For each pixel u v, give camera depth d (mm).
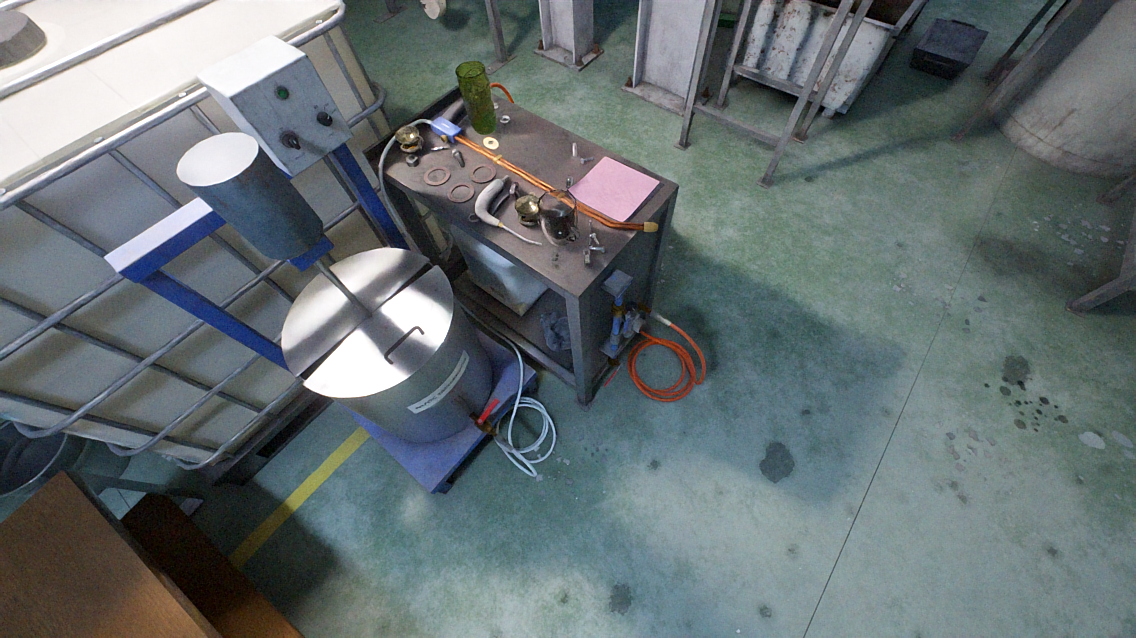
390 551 1411
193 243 852
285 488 1522
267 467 1561
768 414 1583
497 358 1563
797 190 2120
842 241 1956
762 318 1779
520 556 1389
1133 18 1707
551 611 1314
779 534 1391
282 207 709
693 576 1344
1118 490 1415
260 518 1477
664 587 1333
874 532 1383
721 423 1574
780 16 2158
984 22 2767
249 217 684
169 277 868
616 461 1523
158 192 900
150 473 1567
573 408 1623
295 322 1079
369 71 2770
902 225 1988
